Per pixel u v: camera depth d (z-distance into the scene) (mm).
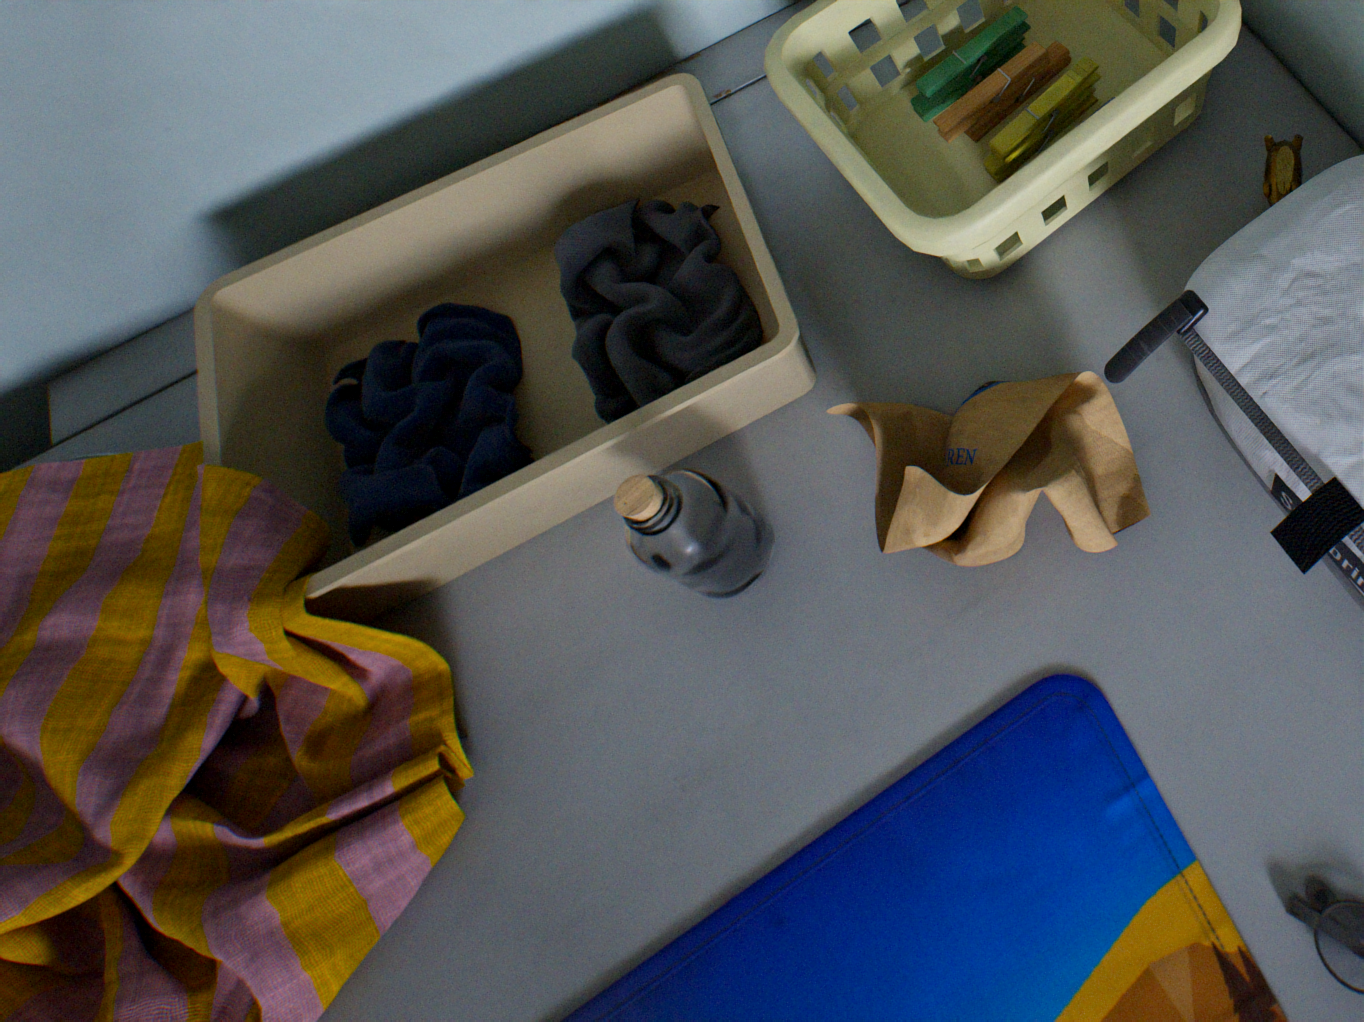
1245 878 417
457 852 441
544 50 601
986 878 422
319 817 423
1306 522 401
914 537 458
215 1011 417
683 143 588
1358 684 449
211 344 498
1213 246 563
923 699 459
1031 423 467
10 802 462
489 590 497
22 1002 397
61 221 518
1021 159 590
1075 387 502
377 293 558
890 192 492
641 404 520
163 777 431
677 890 429
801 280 571
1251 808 429
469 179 539
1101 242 569
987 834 430
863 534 498
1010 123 578
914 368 539
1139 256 563
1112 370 447
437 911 431
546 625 487
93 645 464
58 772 435
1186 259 560
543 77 613
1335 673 452
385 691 460
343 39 533
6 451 589
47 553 492
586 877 433
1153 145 583
